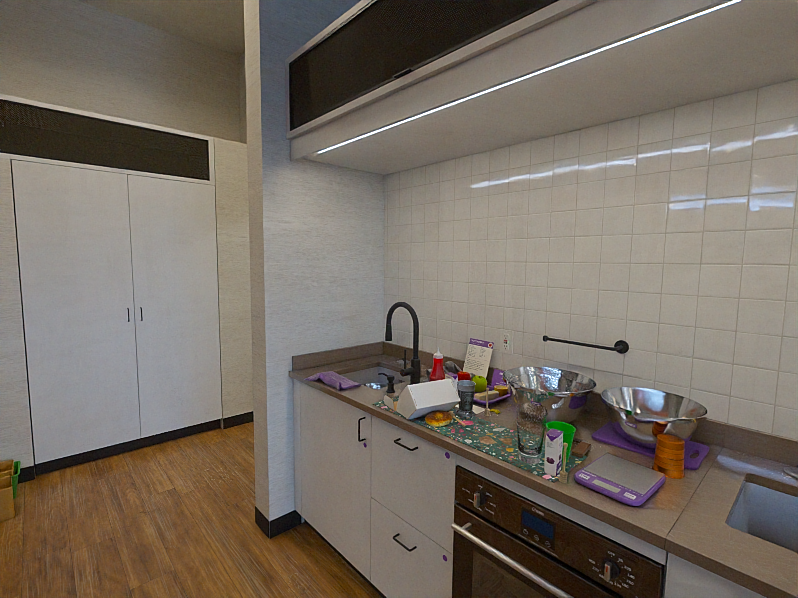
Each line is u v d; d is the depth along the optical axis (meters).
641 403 1.451
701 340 1.360
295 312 2.174
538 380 1.680
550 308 1.754
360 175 2.394
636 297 1.501
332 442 1.926
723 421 1.328
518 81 1.195
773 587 0.750
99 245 2.867
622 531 0.968
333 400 1.898
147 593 1.807
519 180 1.830
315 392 2.019
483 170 1.971
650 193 1.448
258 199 2.041
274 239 2.061
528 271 1.822
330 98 1.755
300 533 2.216
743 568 0.793
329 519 1.987
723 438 1.316
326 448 1.970
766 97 1.208
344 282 2.376
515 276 1.873
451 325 2.178
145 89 3.564
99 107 3.356
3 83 2.967
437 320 2.252
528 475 1.132
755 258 1.247
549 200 1.730
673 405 1.391
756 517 1.154
